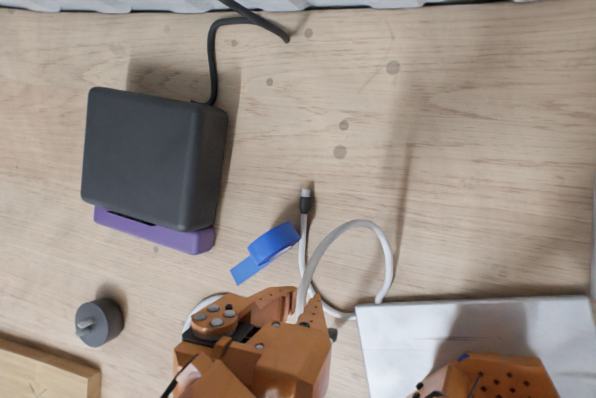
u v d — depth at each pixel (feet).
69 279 1.719
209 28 1.320
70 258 1.706
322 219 1.242
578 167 0.973
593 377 0.975
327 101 1.203
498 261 1.058
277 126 1.276
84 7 1.551
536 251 1.022
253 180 1.328
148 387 1.593
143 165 1.291
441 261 1.114
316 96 1.215
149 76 1.459
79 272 1.692
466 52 1.046
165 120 1.241
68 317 1.741
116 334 1.590
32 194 1.763
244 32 1.293
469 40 1.041
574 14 0.955
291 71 1.240
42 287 1.790
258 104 1.296
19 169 1.780
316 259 0.865
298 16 1.216
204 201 1.303
